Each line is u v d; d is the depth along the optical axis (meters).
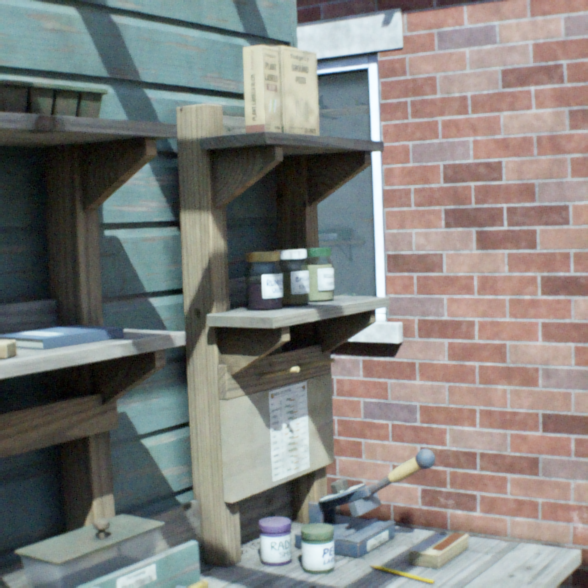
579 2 3.116
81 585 1.229
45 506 1.559
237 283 1.907
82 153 1.500
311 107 1.904
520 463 3.347
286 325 1.700
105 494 1.545
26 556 1.259
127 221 1.716
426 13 3.420
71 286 1.515
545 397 3.283
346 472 3.735
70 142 1.461
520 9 3.230
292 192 2.014
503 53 3.276
